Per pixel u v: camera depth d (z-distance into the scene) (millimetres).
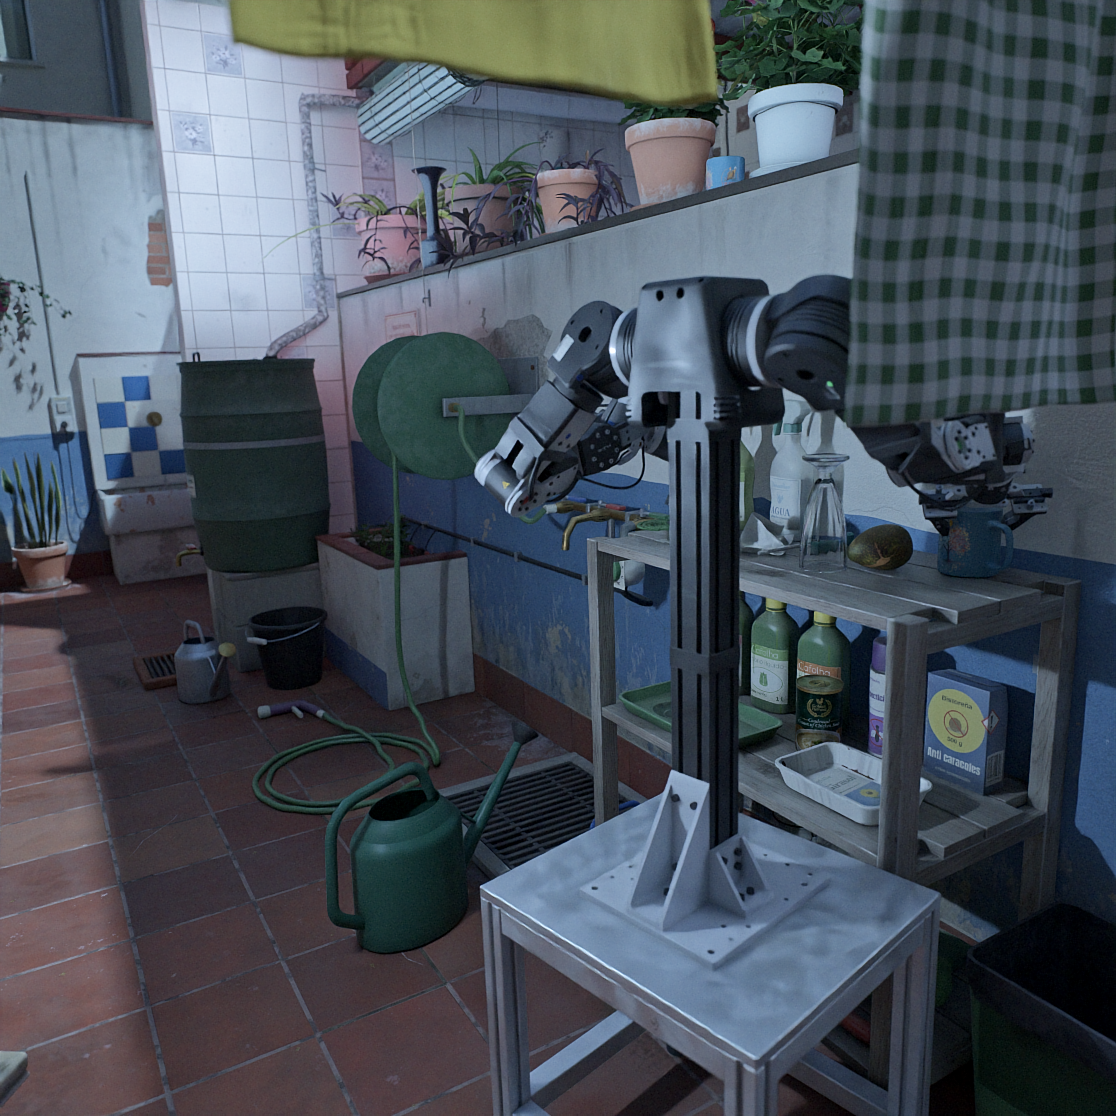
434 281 3162
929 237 814
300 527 3607
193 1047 1613
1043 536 1386
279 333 3971
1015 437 1178
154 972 1821
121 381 5391
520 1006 1257
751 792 1468
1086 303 965
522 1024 1265
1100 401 974
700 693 1122
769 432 1859
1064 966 1379
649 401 1113
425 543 3570
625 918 1139
